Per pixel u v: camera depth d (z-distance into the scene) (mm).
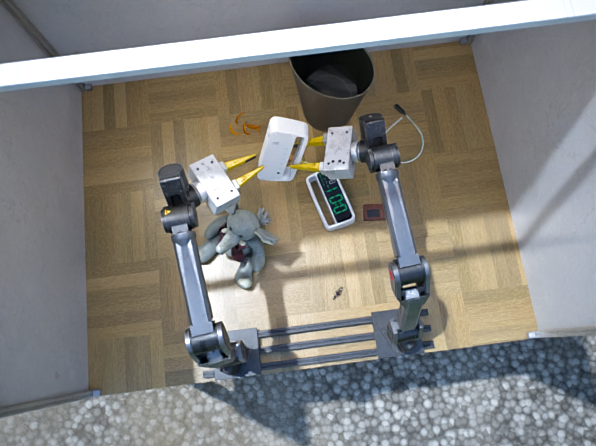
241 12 1491
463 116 1721
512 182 1596
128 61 716
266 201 1657
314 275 1596
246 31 1582
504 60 1543
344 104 1462
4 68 715
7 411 1087
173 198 1155
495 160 1682
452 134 1706
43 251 1358
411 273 1162
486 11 728
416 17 727
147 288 1593
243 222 1444
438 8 1594
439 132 1708
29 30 1424
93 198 1666
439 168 1677
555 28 1245
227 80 1764
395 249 1172
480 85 1748
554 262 1397
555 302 1420
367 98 1742
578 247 1267
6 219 1203
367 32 722
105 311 1577
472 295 1576
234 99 1746
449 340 1544
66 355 1412
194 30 1544
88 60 717
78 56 718
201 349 1106
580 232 1250
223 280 1596
